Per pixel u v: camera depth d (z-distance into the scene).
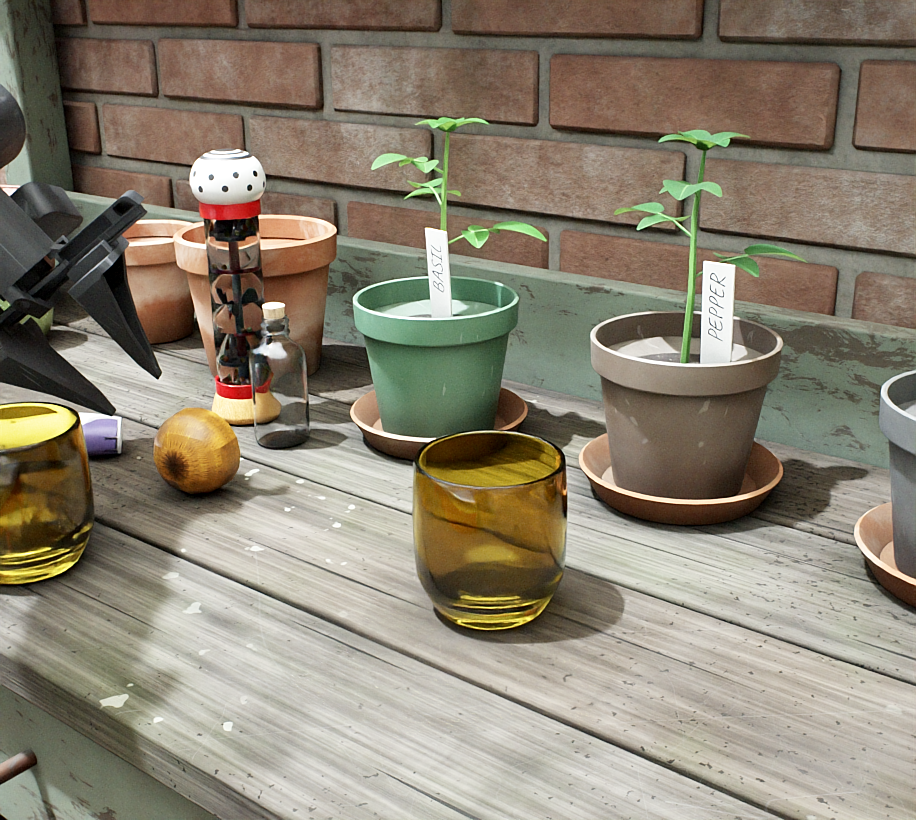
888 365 0.762
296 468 0.790
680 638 0.581
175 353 1.039
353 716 0.524
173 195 1.286
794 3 0.801
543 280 0.914
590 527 0.700
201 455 0.722
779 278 0.866
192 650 0.577
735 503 0.687
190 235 0.966
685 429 0.682
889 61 0.778
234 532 0.699
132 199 0.676
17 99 1.288
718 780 0.480
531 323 0.933
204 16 1.165
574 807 0.464
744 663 0.559
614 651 0.571
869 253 0.825
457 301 0.862
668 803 0.466
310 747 0.503
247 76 1.150
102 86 1.299
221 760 0.495
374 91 1.060
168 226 1.105
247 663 0.565
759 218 0.863
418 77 1.024
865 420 0.782
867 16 0.774
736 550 0.670
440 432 0.799
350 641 0.583
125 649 0.579
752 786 0.475
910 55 0.771
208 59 1.177
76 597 0.628
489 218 1.025
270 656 0.571
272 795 0.474
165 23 1.206
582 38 0.918
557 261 0.993
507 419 0.850
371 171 1.084
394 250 1.008
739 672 0.552
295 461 0.802
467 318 0.759
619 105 0.905
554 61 0.930
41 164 1.321
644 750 0.500
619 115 0.907
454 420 0.796
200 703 0.534
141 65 1.248
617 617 0.601
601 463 0.766
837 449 0.801
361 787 0.478
